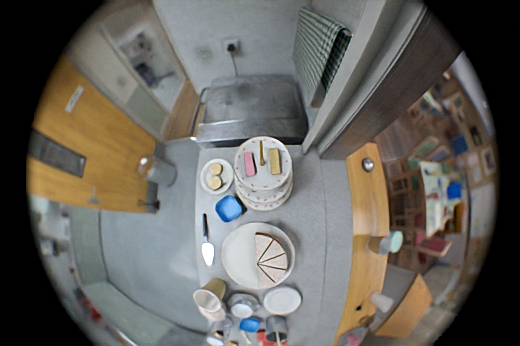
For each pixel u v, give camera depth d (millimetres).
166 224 1409
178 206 1466
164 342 464
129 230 1367
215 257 520
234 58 642
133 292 1056
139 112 1116
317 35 252
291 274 495
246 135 630
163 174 1306
